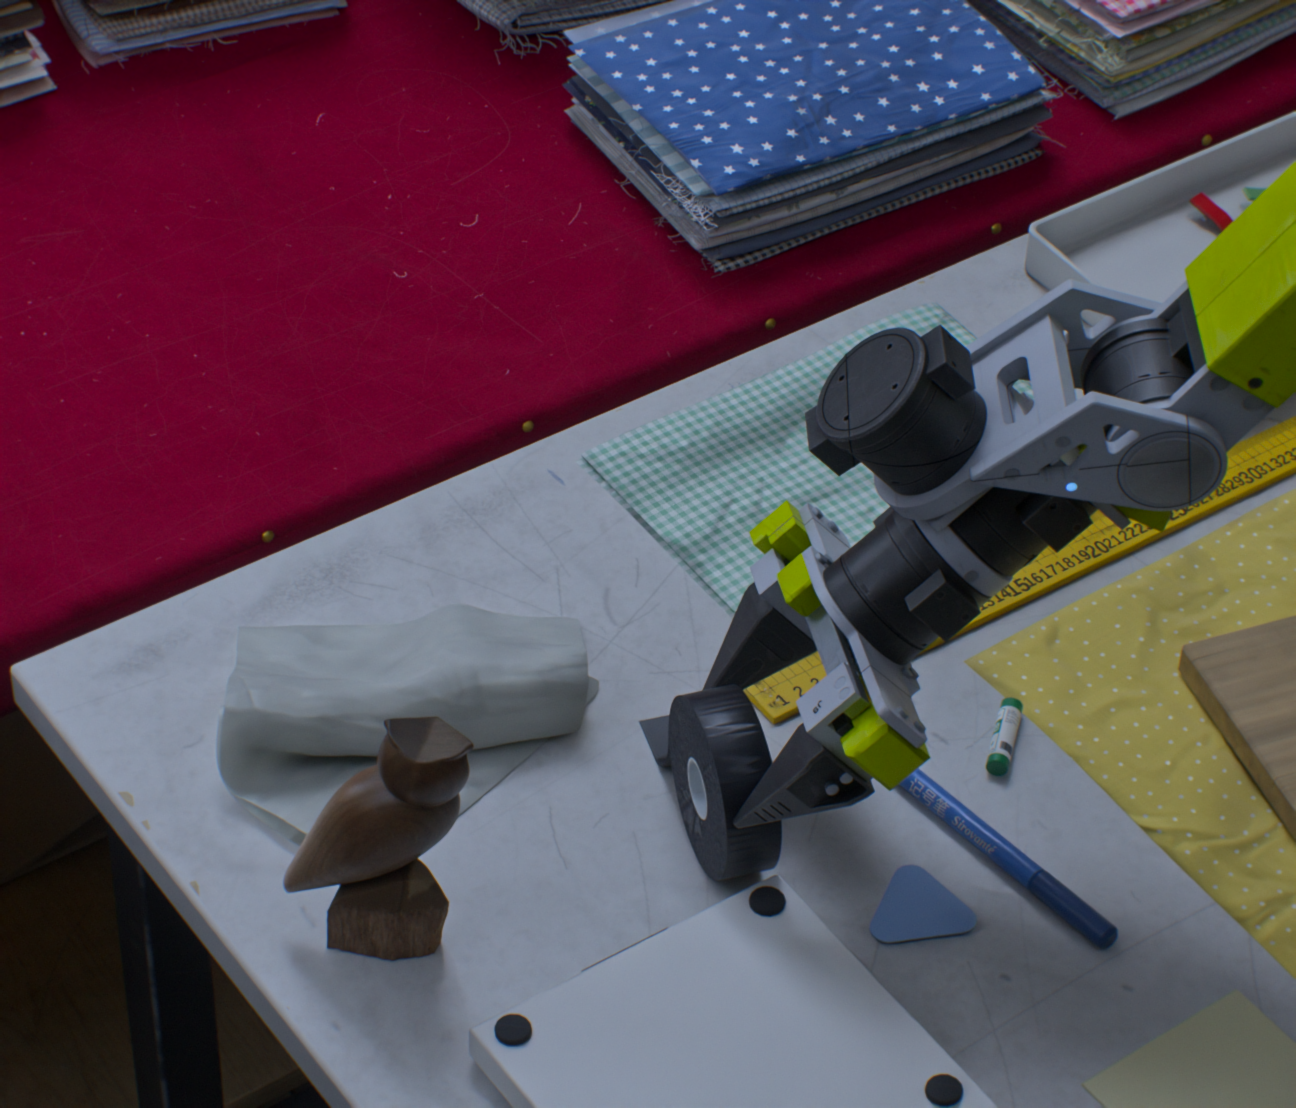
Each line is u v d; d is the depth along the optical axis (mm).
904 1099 1497
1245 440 1834
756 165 1896
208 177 1972
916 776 1648
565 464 1813
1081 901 1595
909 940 1591
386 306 1895
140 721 1675
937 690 1705
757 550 1763
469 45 2069
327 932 1571
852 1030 1524
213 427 1822
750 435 1827
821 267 1930
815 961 1551
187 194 1960
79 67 2043
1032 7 2059
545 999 1531
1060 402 1475
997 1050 1547
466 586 1747
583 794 1649
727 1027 1523
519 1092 1497
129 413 1827
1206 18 2041
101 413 1827
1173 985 1576
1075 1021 1560
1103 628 1737
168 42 2059
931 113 1933
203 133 2001
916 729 1503
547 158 1993
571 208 1961
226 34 2067
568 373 1860
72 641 1712
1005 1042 1550
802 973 1546
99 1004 2241
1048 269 1914
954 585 1525
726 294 1911
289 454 1808
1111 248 1947
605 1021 1523
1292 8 2089
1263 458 1825
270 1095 2208
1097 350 1510
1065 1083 1535
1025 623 1739
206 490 1787
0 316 1880
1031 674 1713
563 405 1847
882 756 1503
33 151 1985
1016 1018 1560
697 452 1816
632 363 1867
